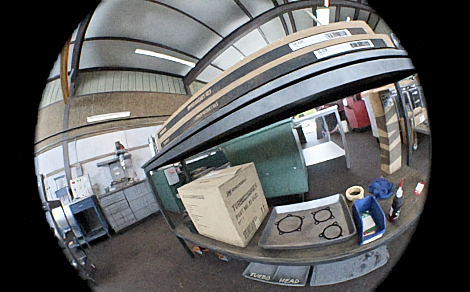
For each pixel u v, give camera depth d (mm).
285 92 231
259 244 405
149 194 2136
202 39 3331
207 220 559
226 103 326
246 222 518
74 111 1073
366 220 226
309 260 261
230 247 483
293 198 1316
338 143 2477
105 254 582
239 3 1911
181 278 543
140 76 3231
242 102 275
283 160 1095
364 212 269
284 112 576
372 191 321
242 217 508
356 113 2164
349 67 137
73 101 982
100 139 1855
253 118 283
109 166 1829
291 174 1078
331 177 1301
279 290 332
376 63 83
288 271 450
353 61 121
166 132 524
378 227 148
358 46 100
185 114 427
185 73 4905
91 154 1578
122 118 2472
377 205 198
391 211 121
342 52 137
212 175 740
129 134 2622
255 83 271
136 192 1910
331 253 224
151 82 3639
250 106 279
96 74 1649
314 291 218
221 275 569
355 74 134
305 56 191
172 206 2029
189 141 415
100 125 1869
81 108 1288
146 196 2065
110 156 2050
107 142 2028
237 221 476
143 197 2002
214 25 2825
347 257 176
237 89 300
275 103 248
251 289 399
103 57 1469
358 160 1226
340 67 154
